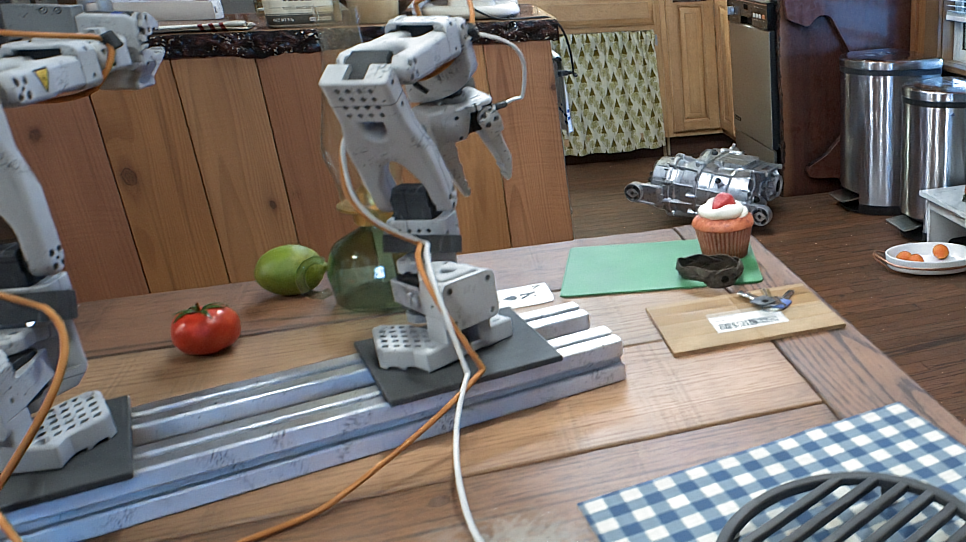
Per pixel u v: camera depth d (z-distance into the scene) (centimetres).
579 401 78.7
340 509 64.2
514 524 62.4
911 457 69.8
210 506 64.6
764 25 400.8
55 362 66.6
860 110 379.8
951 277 323.2
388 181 76.6
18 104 62.1
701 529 61.6
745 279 105.4
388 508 64.2
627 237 121.1
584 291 102.2
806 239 364.3
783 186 420.2
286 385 73.0
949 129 338.9
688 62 481.2
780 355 86.9
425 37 76.3
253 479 66.0
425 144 72.7
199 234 225.3
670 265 110.0
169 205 220.7
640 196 375.8
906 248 338.4
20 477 59.7
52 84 65.8
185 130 216.8
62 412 64.6
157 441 68.8
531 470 68.7
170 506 63.3
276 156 226.0
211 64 214.3
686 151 507.0
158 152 216.2
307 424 67.2
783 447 71.2
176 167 218.6
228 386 72.9
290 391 72.7
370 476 65.0
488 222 251.4
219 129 219.4
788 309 96.3
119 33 79.4
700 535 60.9
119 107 210.2
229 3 584.6
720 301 98.6
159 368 85.4
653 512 63.4
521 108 244.6
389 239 77.0
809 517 62.7
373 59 69.7
